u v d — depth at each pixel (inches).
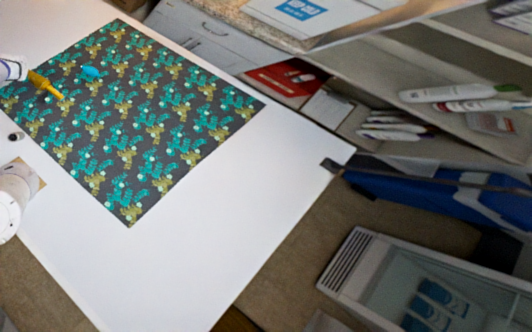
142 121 31.34
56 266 24.25
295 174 27.90
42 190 27.66
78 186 27.78
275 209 26.24
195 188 27.42
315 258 45.25
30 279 44.67
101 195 27.25
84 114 31.98
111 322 22.17
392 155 36.17
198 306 22.57
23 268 45.48
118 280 23.62
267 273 44.34
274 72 45.37
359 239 44.33
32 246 25.19
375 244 41.99
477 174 37.02
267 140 29.84
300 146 29.41
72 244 25.11
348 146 29.29
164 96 32.99
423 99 28.11
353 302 37.42
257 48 32.85
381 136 36.68
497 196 33.65
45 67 35.66
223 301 22.70
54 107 32.55
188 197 26.99
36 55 36.78
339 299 38.72
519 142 27.19
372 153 38.49
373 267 39.53
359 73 31.87
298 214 25.97
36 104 32.83
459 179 37.90
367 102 41.27
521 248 42.36
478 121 27.78
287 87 40.99
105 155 29.36
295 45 28.33
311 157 28.76
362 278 39.19
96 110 32.22
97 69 35.30
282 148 29.34
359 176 48.89
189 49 41.36
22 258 46.22
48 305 42.85
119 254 24.62
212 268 23.91
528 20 20.28
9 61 18.10
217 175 28.03
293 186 27.30
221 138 30.06
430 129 33.14
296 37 28.63
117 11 40.80
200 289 23.16
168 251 24.65
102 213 26.42
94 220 26.11
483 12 22.32
